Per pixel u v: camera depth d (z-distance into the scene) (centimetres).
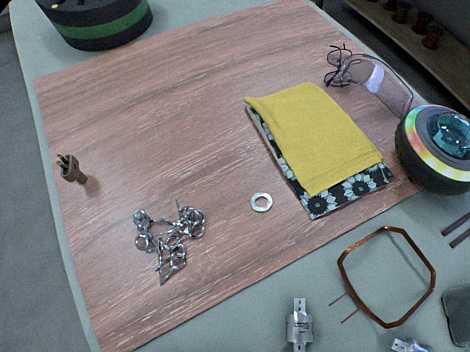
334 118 38.8
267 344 29.7
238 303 30.9
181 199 34.2
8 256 112.8
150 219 33.0
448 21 165.7
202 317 30.1
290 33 47.8
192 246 32.3
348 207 35.5
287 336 28.2
